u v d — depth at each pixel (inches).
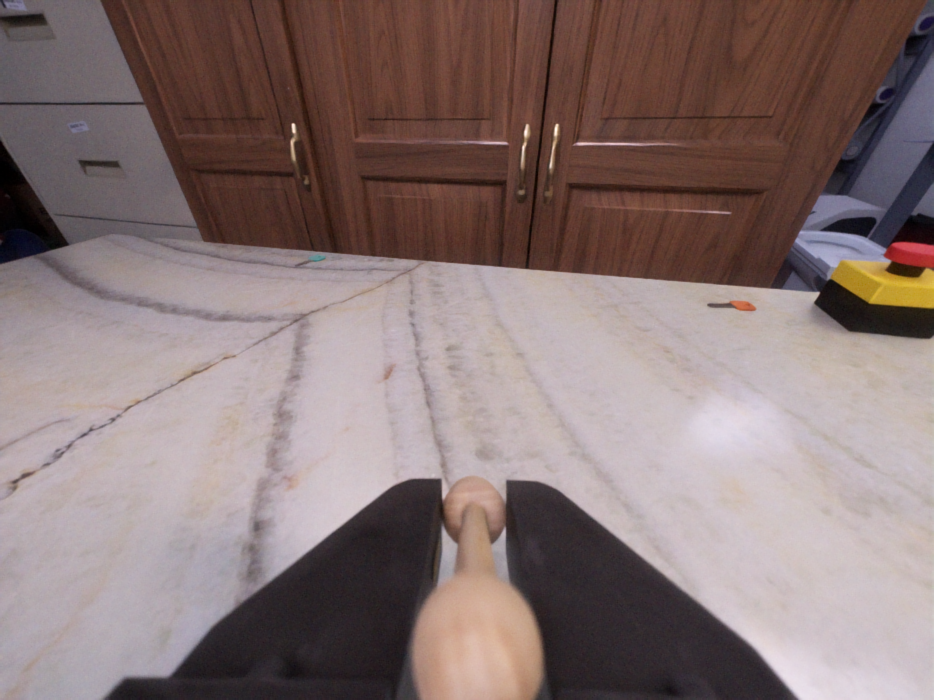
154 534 8.01
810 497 8.62
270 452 9.87
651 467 9.35
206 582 7.19
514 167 26.30
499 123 25.35
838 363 13.00
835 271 15.83
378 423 10.73
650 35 20.66
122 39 29.25
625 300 17.33
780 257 25.46
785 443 9.98
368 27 24.17
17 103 45.55
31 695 5.87
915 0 18.04
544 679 2.08
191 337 14.89
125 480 9.19
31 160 45.61
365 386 12.16
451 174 27.81
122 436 10.42
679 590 2.69
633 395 11.66
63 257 23.02
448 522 4.31
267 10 25.26
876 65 19.49
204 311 16.79
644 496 8.66
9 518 8.39
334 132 28.54
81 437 10.41
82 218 48.86
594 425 10.59
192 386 12.26
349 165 29.67
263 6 25.20
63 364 13.39
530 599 2.58
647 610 2.50
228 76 28.52
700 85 21.22
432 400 11.55
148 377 12.69
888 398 11.45
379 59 25.00
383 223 31.73
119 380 12.57
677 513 8.30
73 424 10.84
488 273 20.32
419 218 30.54
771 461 9.48
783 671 6.01
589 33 21.31
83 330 15.43
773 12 18.97
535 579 2.78
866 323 14.43
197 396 11.83
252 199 34.17
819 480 9.00
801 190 22.55
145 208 44.73
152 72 30.08
